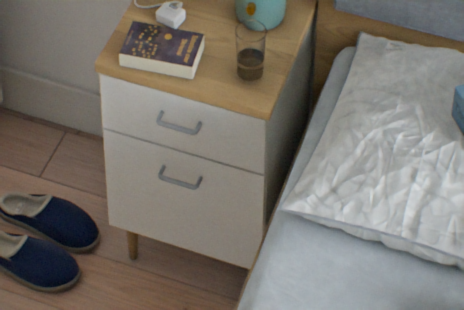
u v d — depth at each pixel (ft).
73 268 10.015
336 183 7.930
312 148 8.608
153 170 9.419
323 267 7.835
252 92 8.828
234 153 9.027
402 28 9.337
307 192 7.954
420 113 8.112
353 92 8.475
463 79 8.357
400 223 7.737
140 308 9.924
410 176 7.754
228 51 9.148
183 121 9.042
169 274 10.178
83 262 10.259
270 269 7.816
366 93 8.349
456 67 8.445
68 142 11.270
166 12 9.325
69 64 11.048
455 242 7.640
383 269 7.832
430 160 7.803
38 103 11.383
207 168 9.204
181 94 8.893
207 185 9.297
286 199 8.020
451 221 7.643
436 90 8.275
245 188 9.172
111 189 9.697
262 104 8.739
